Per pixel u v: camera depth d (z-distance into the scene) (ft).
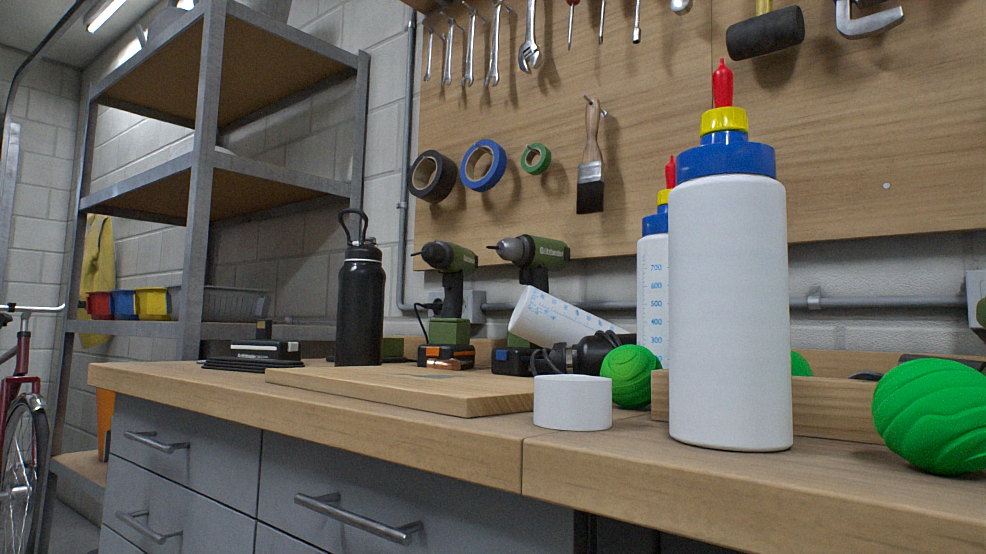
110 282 9.640
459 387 1.927
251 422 2.167
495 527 1.542
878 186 2.694
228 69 5.861
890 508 0.891
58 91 12.254
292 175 4.965
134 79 6.169
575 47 3.905
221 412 2.329
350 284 3.561
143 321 4.800
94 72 11.973
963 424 1.025
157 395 2.765
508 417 1.682
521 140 4.132
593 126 3.554
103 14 9.870
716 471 1.067
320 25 6.345
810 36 2.951
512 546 1.500
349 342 3.520
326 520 2.025
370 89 5.615
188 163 4.509
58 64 12.285
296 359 3.842
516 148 4.155
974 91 2.509
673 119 3.392
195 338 4.286
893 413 1.098
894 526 0.886
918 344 2.646
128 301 5.582
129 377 3.025
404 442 1.612
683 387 1.328
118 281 9.792
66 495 10.363
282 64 5.719
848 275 2.850
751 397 1.247
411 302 4.918
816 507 0.953
